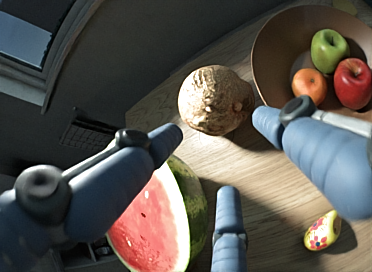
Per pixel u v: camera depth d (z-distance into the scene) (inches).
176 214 5.54
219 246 2.10
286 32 8.31
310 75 6.86
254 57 8.39
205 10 16.43
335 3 6.50
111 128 35.56
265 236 7.61
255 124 3.15
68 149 38.41
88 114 28.22
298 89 7.40
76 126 25.87
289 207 7.43
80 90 22.08
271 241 7.23
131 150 1.98
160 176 6.46
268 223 7.85
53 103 21.69
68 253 38.12
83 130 28.04
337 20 5.47
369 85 3.79
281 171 8.46
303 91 7.14
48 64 19.30
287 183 8.01
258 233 7.96
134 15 14.76
